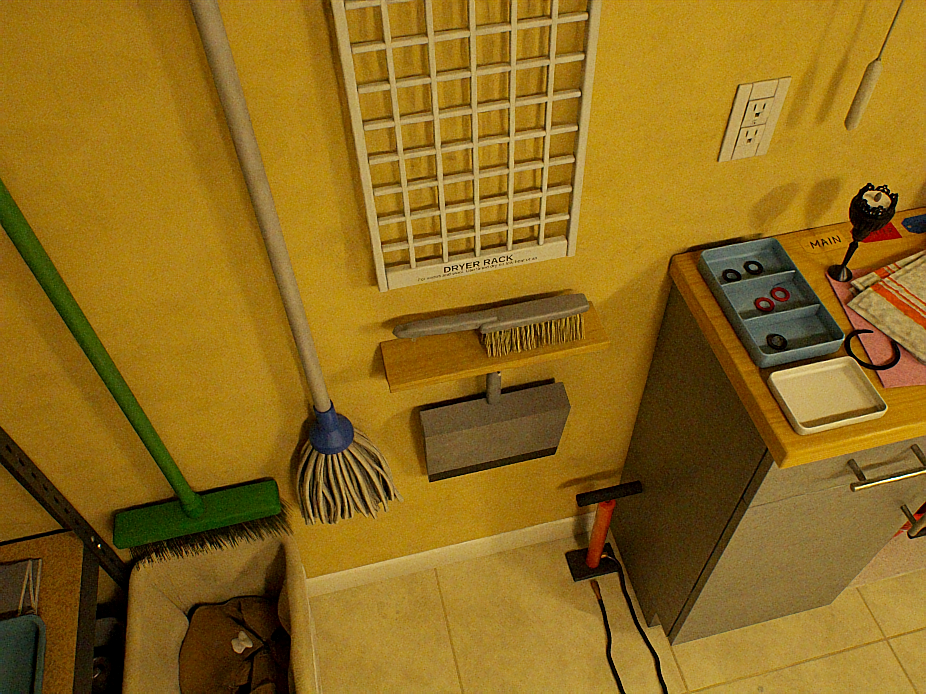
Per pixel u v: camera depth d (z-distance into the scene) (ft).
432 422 4.110
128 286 3.131
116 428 3.789
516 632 5.572
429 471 4.520
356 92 2.604
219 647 4.895
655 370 4.419
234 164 2.817
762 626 5.566
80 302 3.135
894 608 5.630
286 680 4.787
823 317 3.436
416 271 3.300
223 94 2.421
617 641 5.519
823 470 3.485
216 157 2.777
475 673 5.400
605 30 2.761
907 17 3.035
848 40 3.052
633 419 4.936
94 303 3.156
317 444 3.916
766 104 3.171
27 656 3.845
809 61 3.085
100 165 2.692
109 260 3.010
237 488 4.322
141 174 2.757
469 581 5.815
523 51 2.747
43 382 3.430
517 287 3.702
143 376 3.554
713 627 5.055
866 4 2.943
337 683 5.376
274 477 4.456
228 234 3.052
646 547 5.240
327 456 4.001
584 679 5.362
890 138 3.533
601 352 4.283
